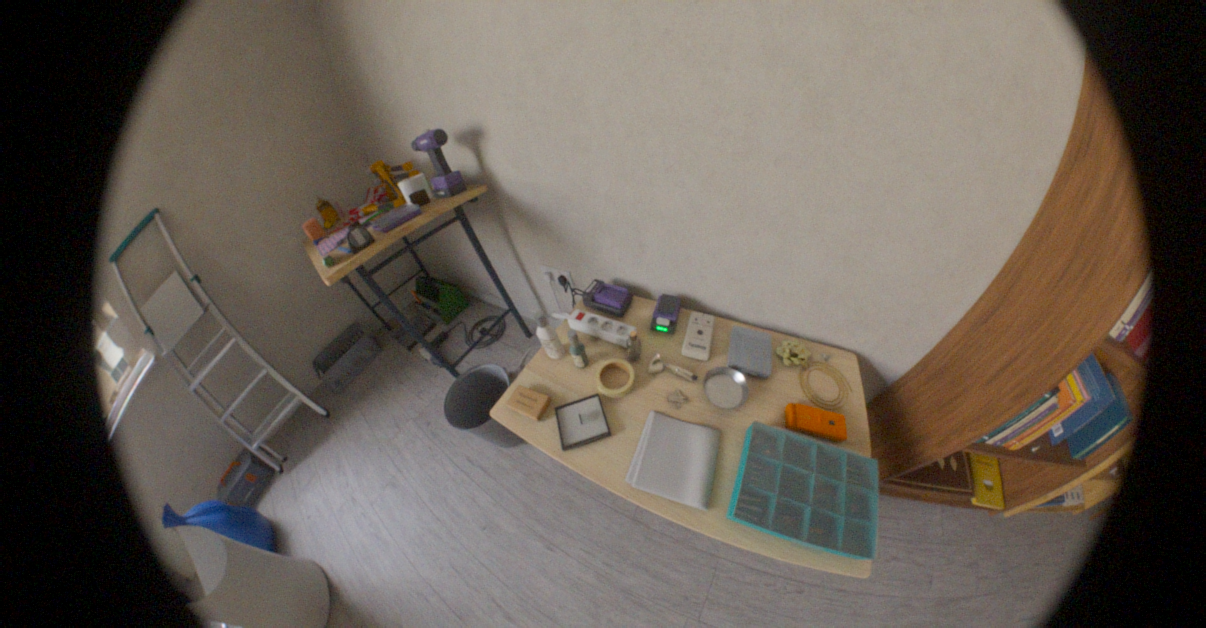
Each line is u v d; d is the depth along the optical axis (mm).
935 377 409
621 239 739
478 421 869
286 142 686
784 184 445
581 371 637
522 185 768
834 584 422
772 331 702
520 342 1272
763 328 711
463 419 779
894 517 497
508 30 438
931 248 350
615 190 637
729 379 563
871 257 436
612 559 588
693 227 608
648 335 707
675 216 611
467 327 1393
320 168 904
